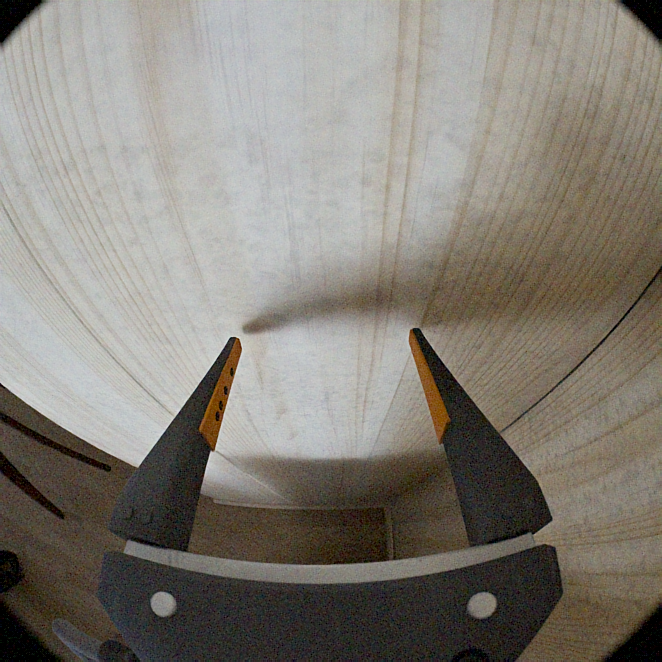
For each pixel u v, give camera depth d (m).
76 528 0.788
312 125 0.070
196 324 0.136
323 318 0.134
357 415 0.227
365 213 0.093
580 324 0.142
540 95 0.056
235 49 0.051
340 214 0.093
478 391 0.203
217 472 0.447
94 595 0.613
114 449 0.391
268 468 0.395
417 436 0.282
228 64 0.054
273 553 0.848
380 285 0.119
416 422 0.247
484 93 0.059
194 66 0.053
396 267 0.111
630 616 0.056
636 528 0.092
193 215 0.090
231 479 0.500
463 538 0.352
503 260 0.107
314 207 0.091
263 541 0.875
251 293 0.121
